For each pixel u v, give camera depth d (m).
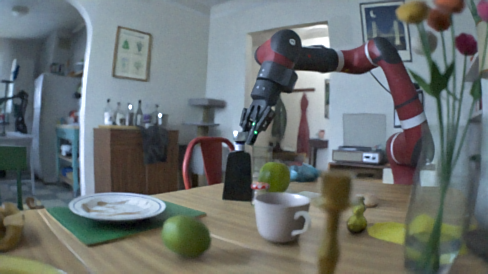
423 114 0.866
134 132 2.524
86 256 0.337
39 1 2.962
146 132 2.597
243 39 3.448
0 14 3.003
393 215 0.572
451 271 0.272
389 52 0.871
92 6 2.429
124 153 2.442
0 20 3.219
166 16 3.209
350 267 0.346
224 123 3.606
